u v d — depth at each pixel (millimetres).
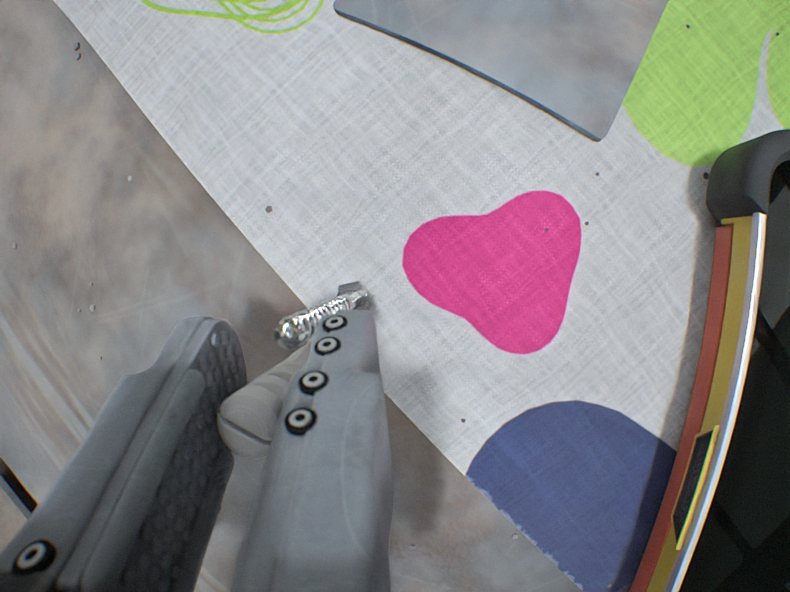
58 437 182
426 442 160
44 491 187
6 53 166
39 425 183
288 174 155
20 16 164
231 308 163
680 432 148
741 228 118
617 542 155
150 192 163
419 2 139
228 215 159
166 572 67
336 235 155
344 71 149
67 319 174
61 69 164
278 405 95
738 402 112
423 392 157
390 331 156
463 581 164
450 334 154
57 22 162
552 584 161
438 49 140
